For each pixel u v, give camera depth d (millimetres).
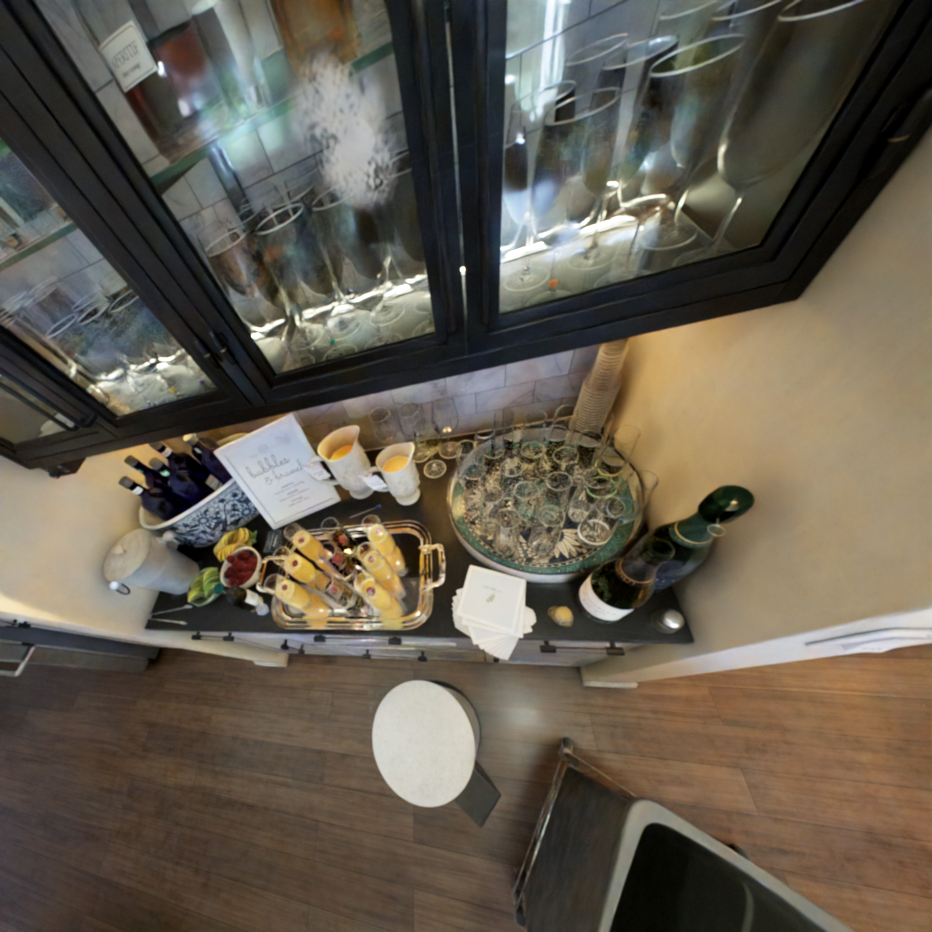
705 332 505
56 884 1589
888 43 228
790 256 331
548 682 1373
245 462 938
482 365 464
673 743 1169
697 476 554
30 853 1706
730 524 494
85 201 334
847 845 955
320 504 1040
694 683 1230
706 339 505
